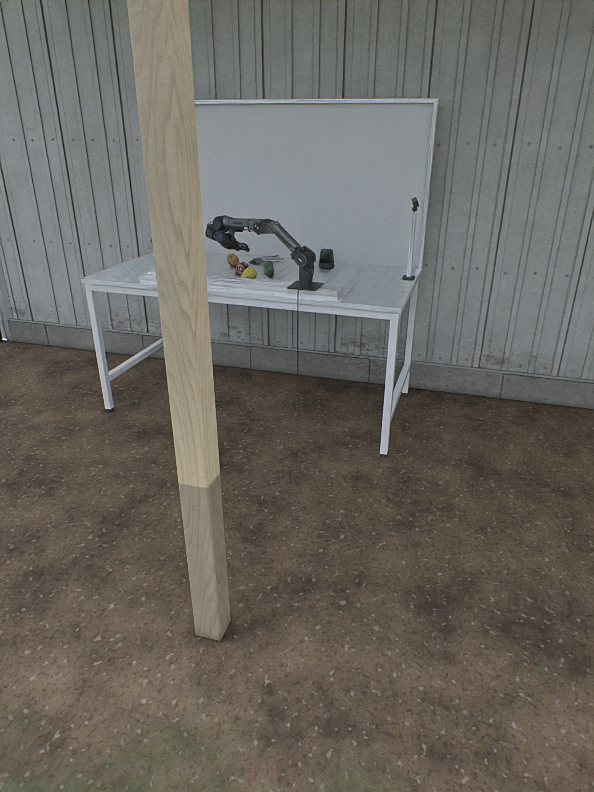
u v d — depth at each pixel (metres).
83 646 1.777
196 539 1.630
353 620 1.880
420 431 3.048
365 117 2.901
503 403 3.362
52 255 3.867
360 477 2.647
